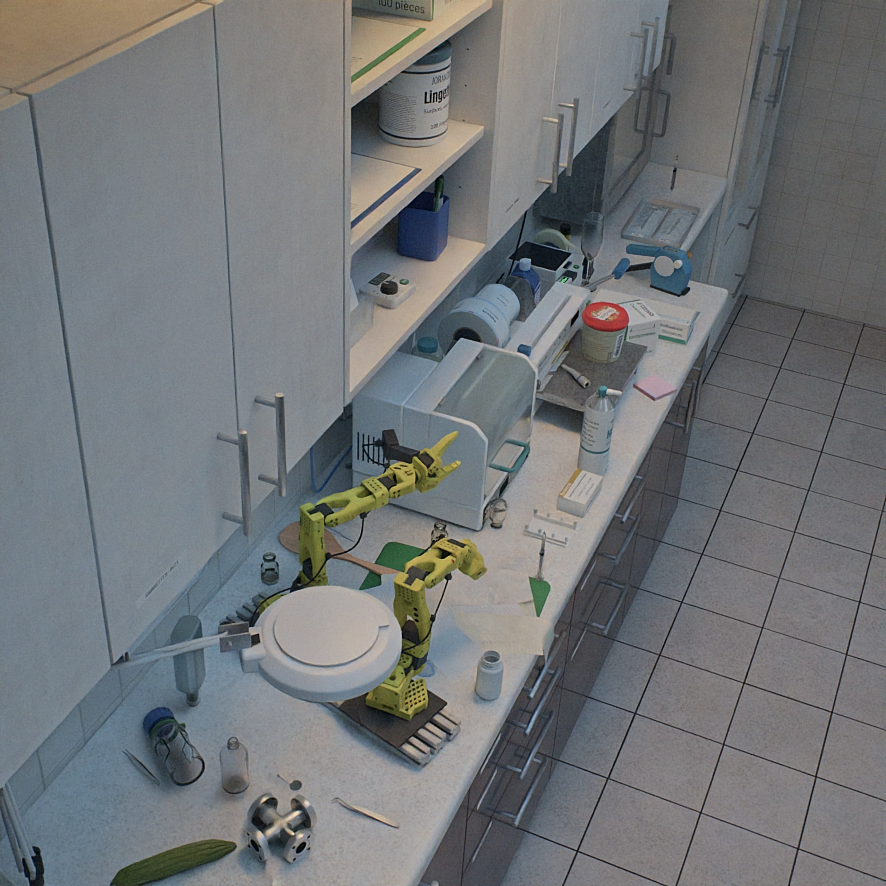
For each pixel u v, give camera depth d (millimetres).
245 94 1460
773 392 4837
